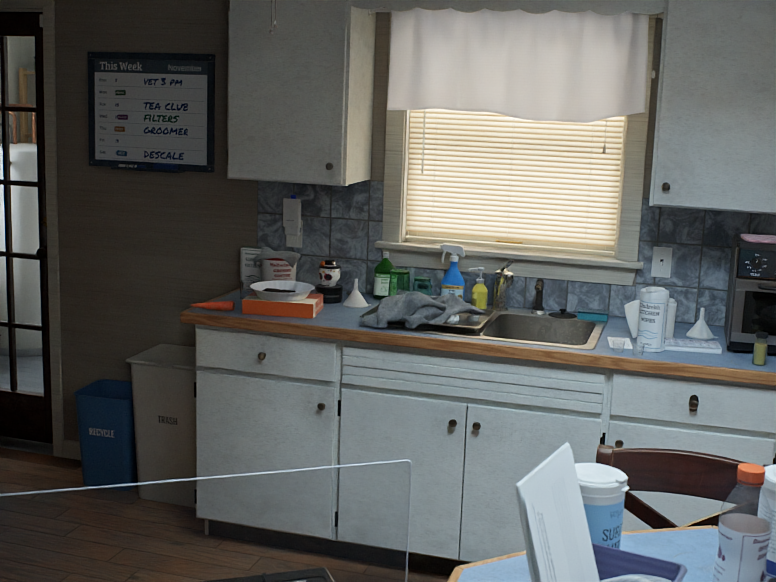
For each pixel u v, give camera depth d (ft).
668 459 7.343
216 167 14.470
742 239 11.556
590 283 13.224
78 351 15.646
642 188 12.811
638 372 11.265
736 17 11.223
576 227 13.234
